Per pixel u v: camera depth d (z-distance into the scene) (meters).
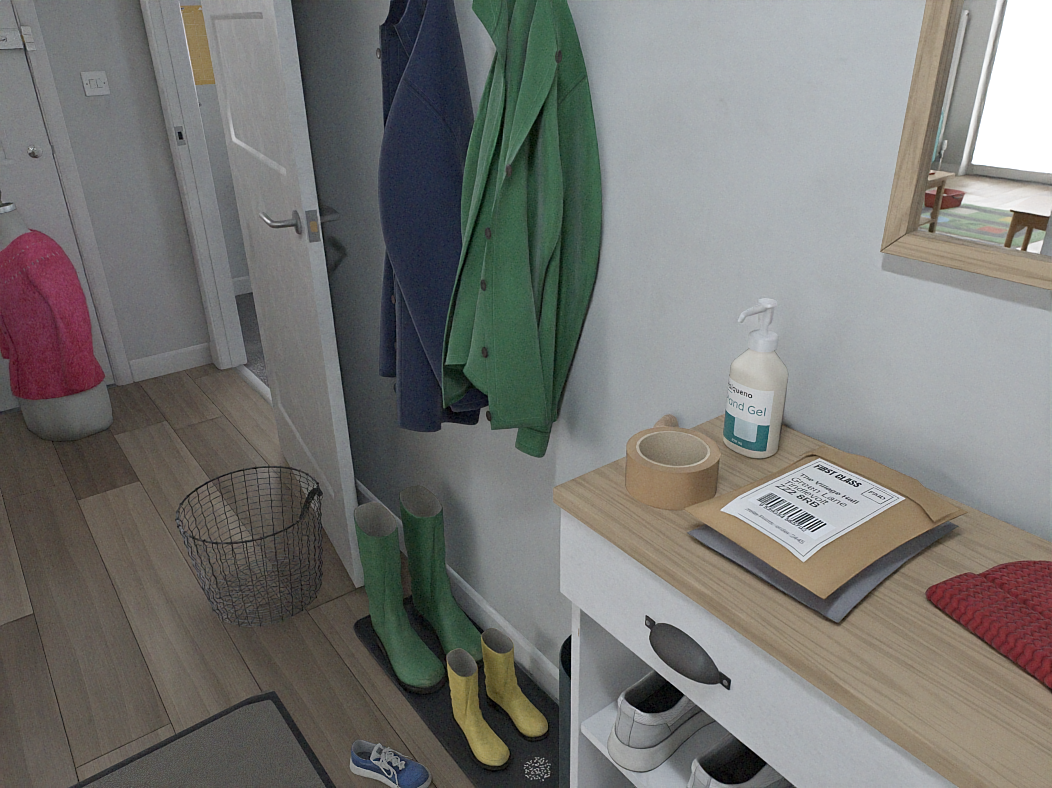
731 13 0.939
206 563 2.121
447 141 1.352
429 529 1.850
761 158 0.961
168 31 2.938
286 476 2.688
